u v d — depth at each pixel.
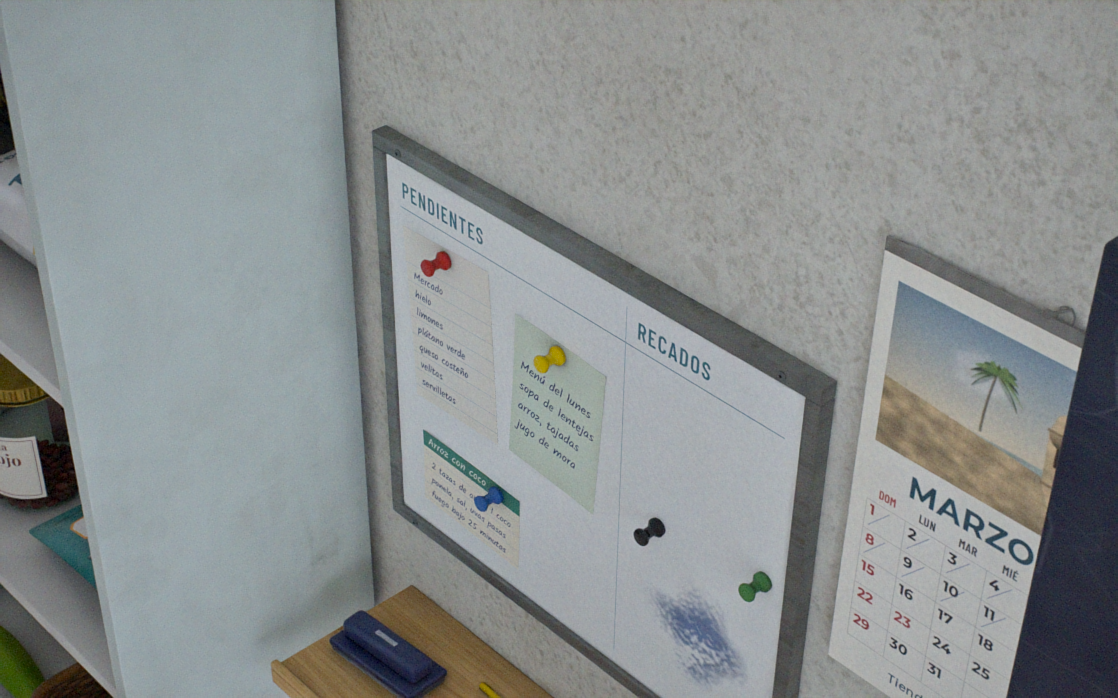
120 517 1.467
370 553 1.716
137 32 1.276
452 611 1.675
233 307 1.454
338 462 1.627
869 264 1.098
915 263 1.061
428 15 1.334
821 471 1.197
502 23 1.272
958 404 1.079
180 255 1.392
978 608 1.135
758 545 1.270
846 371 1.151
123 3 1.257
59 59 1.240
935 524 1.134
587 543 1.434
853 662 1.248
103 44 1.260
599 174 1.258
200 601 1.578
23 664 2.032
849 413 1.165
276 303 1.486
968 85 0.988
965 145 1.006
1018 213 0.998
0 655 2.036
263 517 1.588
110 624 1.518
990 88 0.978
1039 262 1.000
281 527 1.611
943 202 1.035
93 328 1.363
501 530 1.525
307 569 1.661
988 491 1.089
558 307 1.336
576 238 1.295
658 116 1.188
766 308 1.184
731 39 1.110
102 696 2.009
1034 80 0.955
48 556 1.760
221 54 1.336
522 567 1.524
